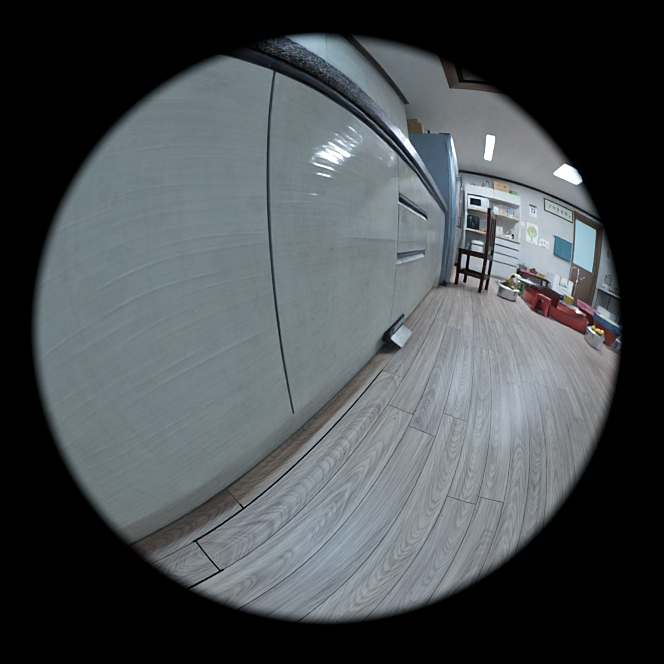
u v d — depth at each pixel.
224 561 0.147
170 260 0.136
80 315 0.070
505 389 0.543
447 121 1.129
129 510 0.085
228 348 0.216
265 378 0.278
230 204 0.163
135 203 0.087
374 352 0.802
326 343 0.385
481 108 0.586
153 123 0.052
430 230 0.959
